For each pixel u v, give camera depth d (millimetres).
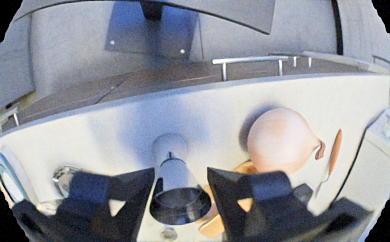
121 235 68
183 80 355
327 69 420
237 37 1030
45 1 102
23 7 78
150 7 623
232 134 195
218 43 1019
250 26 184
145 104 159
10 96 481
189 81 330
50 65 782
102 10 769
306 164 264
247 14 176
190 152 190
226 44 1032
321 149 128
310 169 276
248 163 208
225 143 197
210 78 339
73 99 350
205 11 167
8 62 411
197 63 787
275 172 65
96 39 828
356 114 273
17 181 112
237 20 177
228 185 84
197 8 163
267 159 144
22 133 127
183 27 924
